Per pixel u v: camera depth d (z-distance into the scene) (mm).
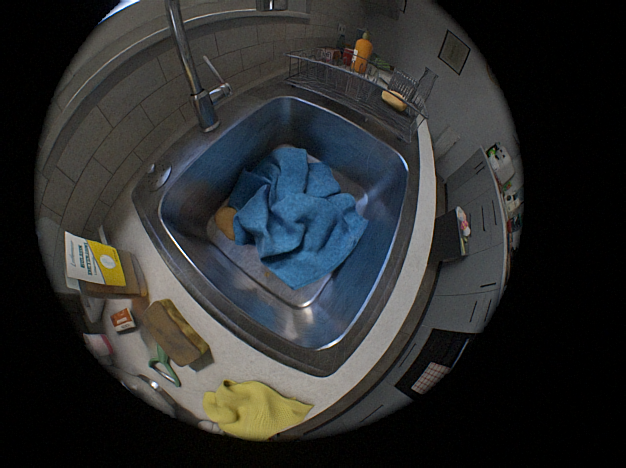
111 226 185
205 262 211
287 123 413
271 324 153
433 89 704
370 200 379
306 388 82
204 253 243
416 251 169
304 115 364
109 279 78
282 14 246
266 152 450
